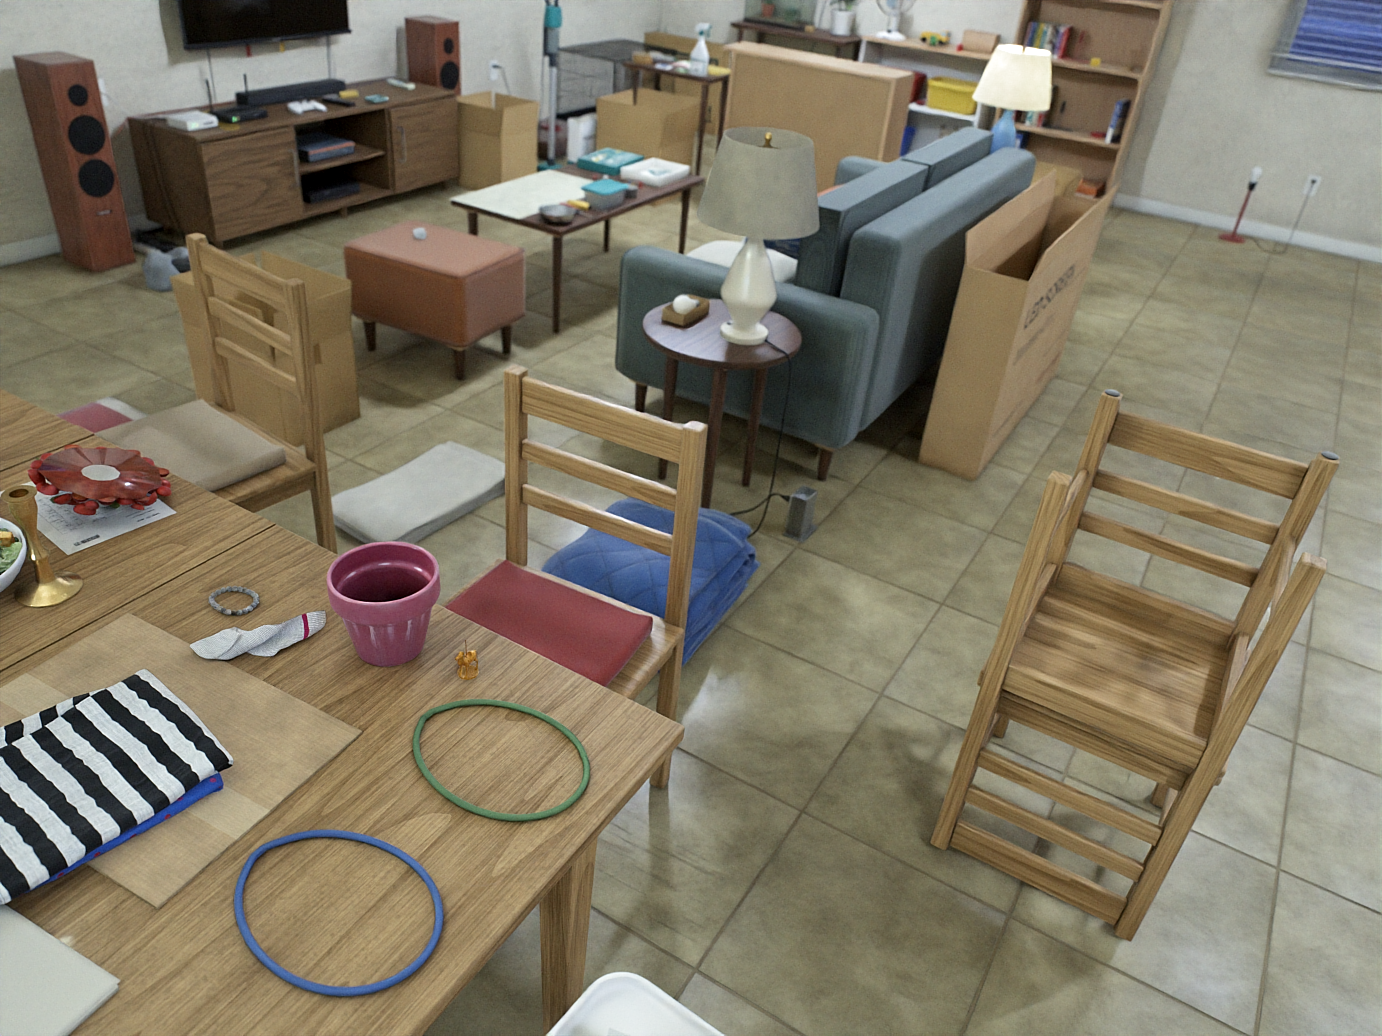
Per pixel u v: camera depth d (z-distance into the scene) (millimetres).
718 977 1870
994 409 3332
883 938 1967
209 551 1563
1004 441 3731
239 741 1244
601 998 1018
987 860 2067
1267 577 1915
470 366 3904
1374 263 6073
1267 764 2453
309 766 1221
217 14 4654
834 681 2573
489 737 1289
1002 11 6545
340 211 5194
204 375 3328
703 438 1771
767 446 3570
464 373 3793
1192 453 1939
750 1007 1827
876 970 1909
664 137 5637
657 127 5589
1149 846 2211
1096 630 2039
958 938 1981
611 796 1226
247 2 4758
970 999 1875
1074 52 6399
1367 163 5911
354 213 5299
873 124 5506
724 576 2694
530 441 1956
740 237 5490
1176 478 3622
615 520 1938
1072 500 1908
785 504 3259
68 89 4001
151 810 1121
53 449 1765
